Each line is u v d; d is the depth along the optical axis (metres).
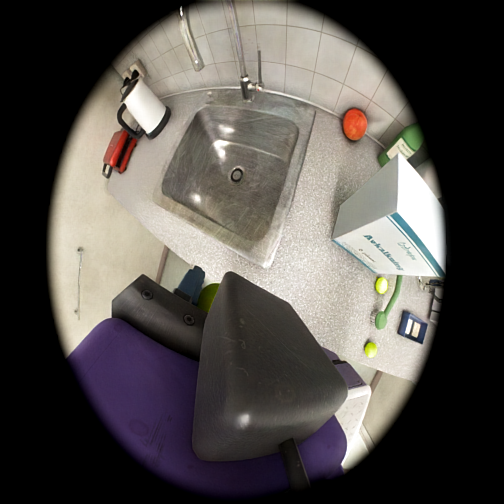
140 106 0.317
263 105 0.352
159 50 0.245
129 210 0.450
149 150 0.459
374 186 0.144
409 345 0.188
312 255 0.292
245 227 0.507
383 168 0.123
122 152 0.456
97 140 0.391
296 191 0.312
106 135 0.433
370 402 0.703
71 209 0.357
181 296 0.055
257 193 0.509
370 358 0.227
